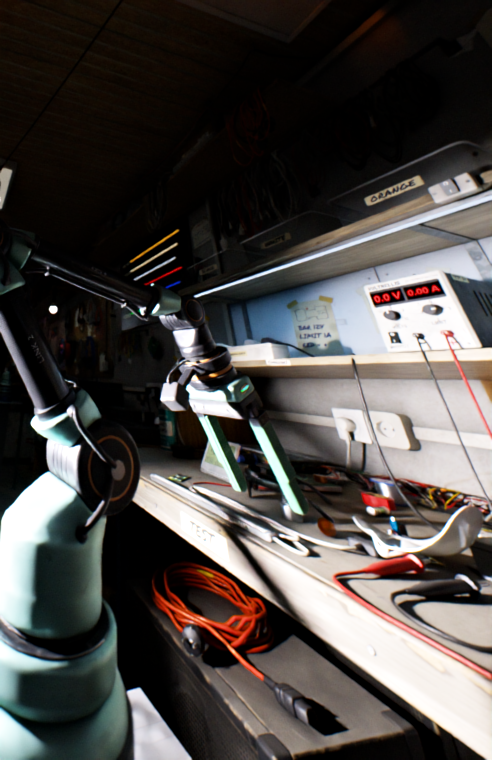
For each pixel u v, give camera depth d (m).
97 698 0.204
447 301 0.571
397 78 0.981
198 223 1.836
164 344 1.930
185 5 1.150
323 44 1.234
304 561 0.397
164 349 1.920
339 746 0.452
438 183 0.633
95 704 0.203
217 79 1.404
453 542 0.378
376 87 1.066
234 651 0.584
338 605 0.331
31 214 2.701
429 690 0.264
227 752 0.490
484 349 0.506
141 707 0.383
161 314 0.416
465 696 0.247
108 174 2.107
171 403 0.362
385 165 0.997
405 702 0.565
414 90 0.962
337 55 1.197
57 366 0.324
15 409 4.320
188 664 0.580
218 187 1.673
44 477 0.310
